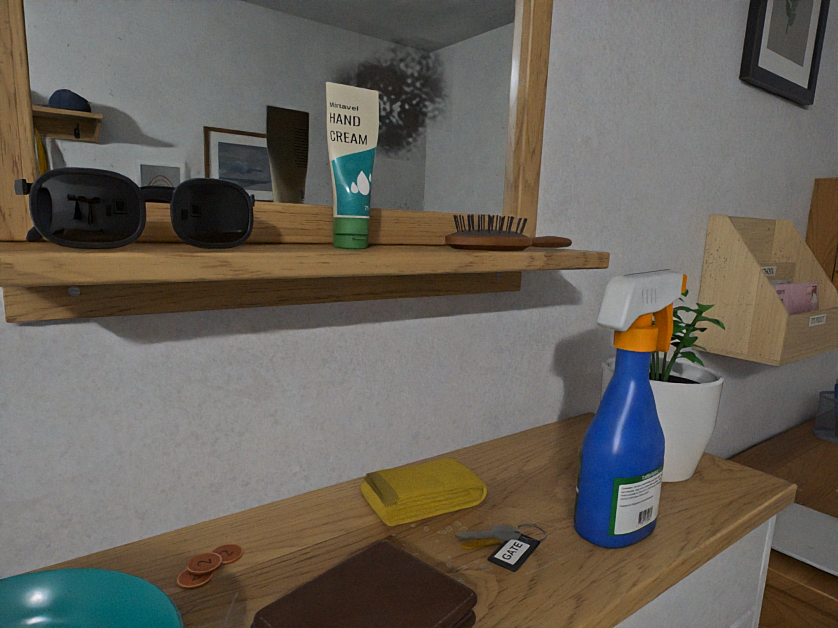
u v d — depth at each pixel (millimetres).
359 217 430
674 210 862
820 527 812
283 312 495
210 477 479
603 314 425
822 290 1026
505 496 526
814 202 1179
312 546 434
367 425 572
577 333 763
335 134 422
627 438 431
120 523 440
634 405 435
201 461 472
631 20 723
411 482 489
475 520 481
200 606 362
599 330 793
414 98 531
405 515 469
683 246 896
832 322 977
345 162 426
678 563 433
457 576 404
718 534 475
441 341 614
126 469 436
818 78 1107
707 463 620
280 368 502
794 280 1061
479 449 634
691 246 912
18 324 379
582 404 798
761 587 597
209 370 463
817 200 1175
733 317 908
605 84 712
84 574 323
